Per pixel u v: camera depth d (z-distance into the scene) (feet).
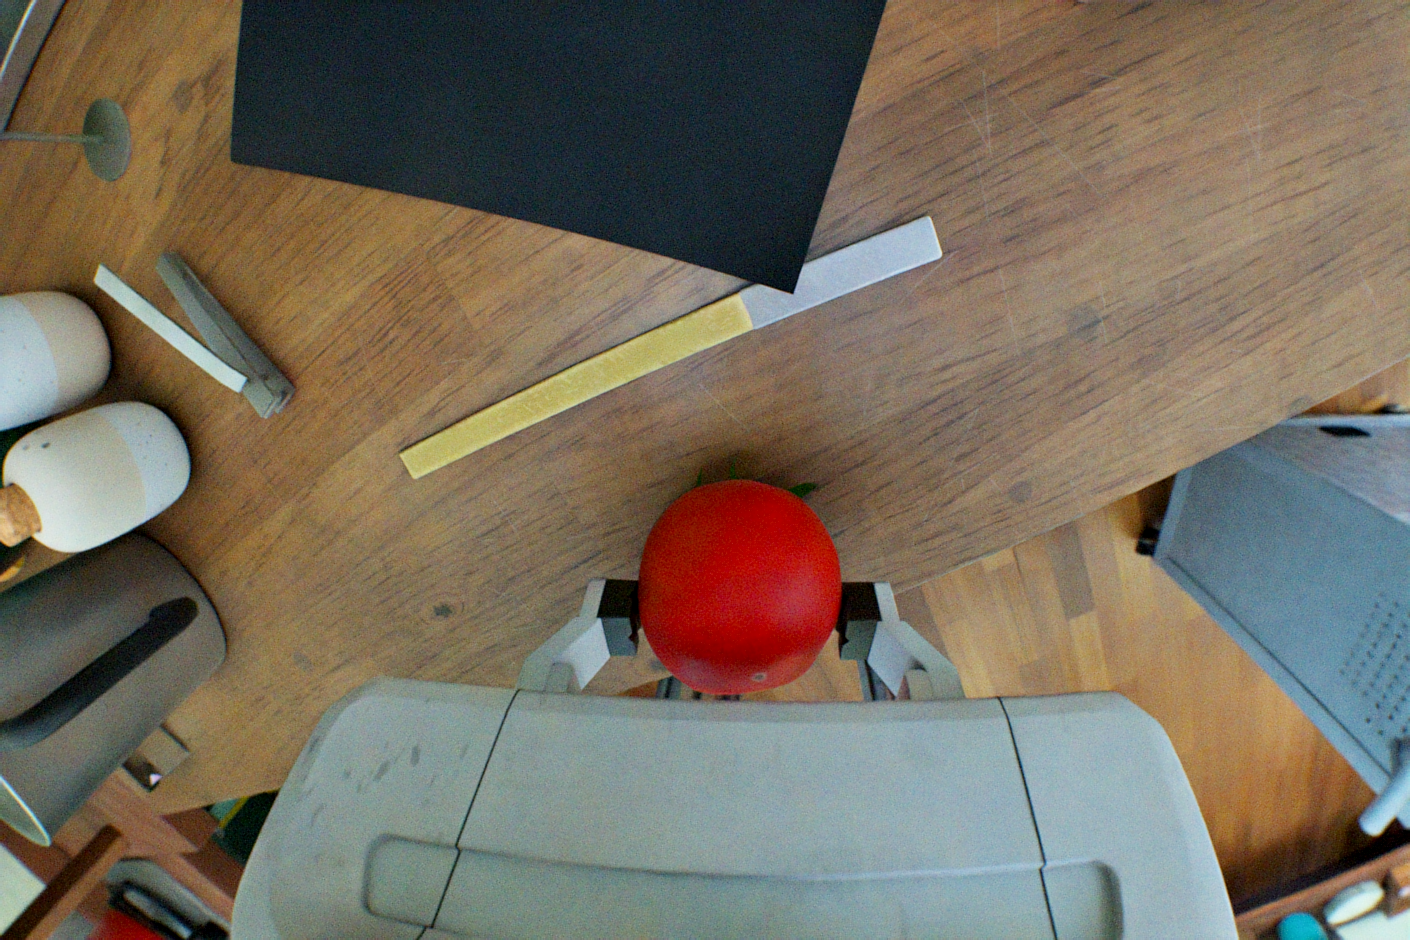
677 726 0.376
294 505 0.730
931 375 0.540
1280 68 0.354
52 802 0.540
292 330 0.614
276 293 0.596
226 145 0.523
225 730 1.051
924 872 0.284
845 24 0.415
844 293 0.512
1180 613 3.768
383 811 0.327
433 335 0.594
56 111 0.517
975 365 0.528
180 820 1.492
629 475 0.634
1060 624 3.958
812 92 0.445
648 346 0.559
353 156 0.514
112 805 1.518
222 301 0.609
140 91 0.500
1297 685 2.059
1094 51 0.389
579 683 0.502
